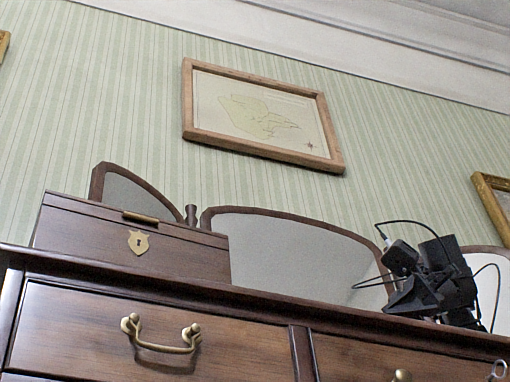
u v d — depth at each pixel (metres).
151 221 0.866
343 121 2.193
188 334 0.724
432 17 2.856
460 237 1.896
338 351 0.773
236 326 0.757
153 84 2.028
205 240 0.886
